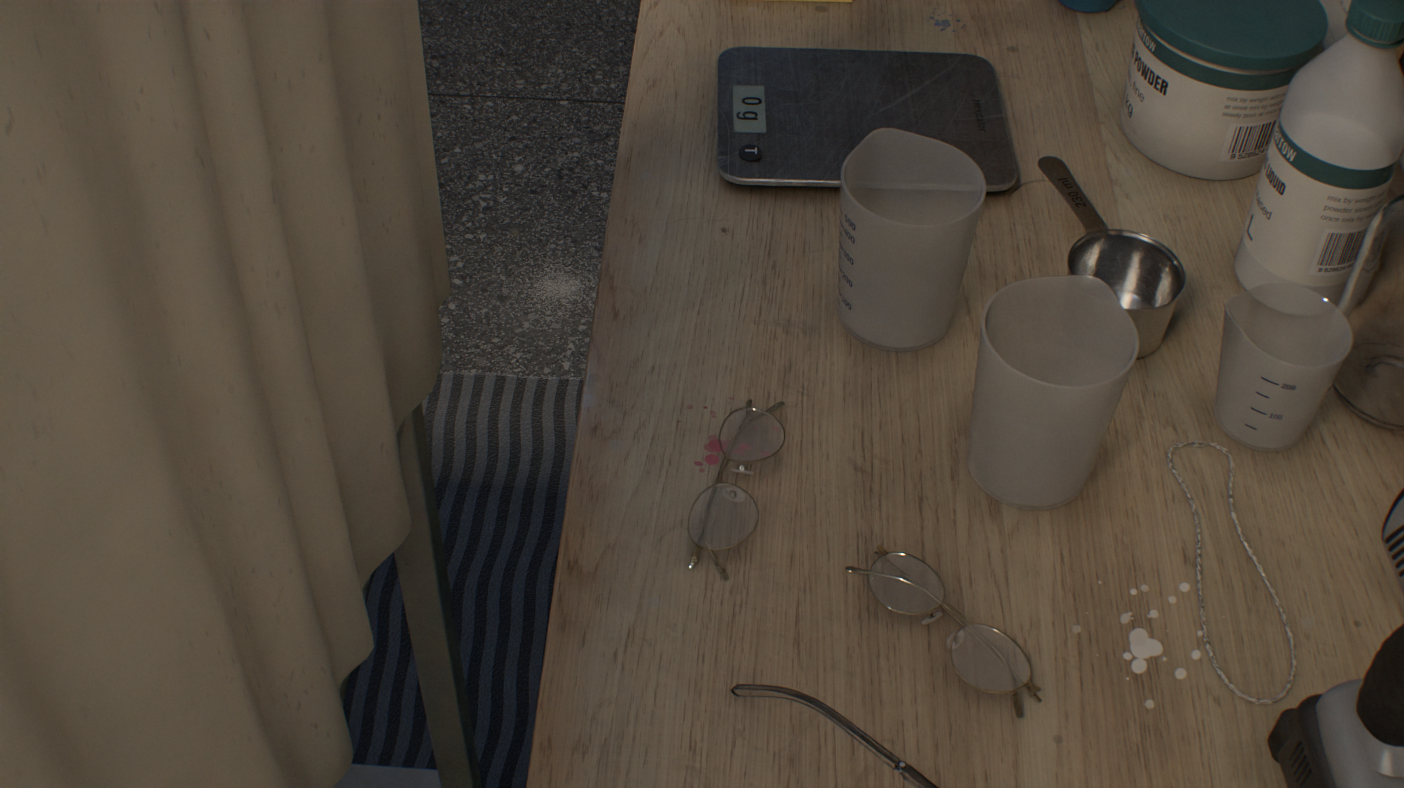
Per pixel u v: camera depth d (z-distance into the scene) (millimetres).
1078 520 977
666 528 962
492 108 2745
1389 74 986
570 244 2506
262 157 679
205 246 609
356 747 1866
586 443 1006
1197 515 980
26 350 448
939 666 900
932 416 1033
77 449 487
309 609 788
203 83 622
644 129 1231
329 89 760
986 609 928
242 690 653
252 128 664
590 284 2445
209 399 646
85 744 531
